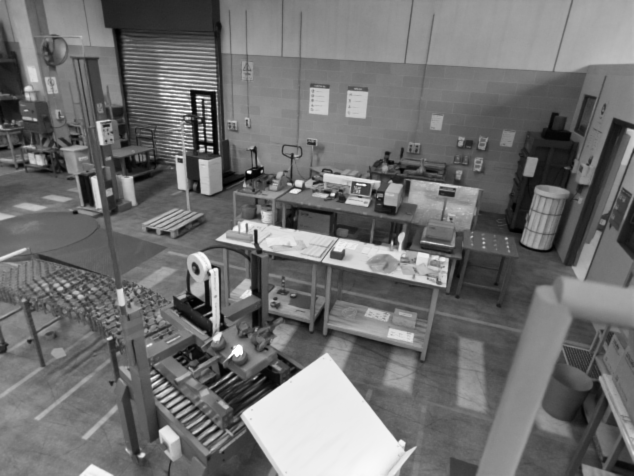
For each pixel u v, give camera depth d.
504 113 7.240
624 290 0.246
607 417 3.067
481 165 7.627
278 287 4.596
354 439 1.996
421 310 4.637
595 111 5.833
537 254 6.229
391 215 4.886
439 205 5.585
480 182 7.816
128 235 6.101
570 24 6.462
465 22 6.923
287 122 8.670
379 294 4.912
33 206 6.993
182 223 6.277
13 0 7.639
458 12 6.903
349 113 8.155
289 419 1.929
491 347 4.085
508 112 7.213
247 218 5.539
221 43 8.502
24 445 2.823
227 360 2.088
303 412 1.981
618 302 0.241
